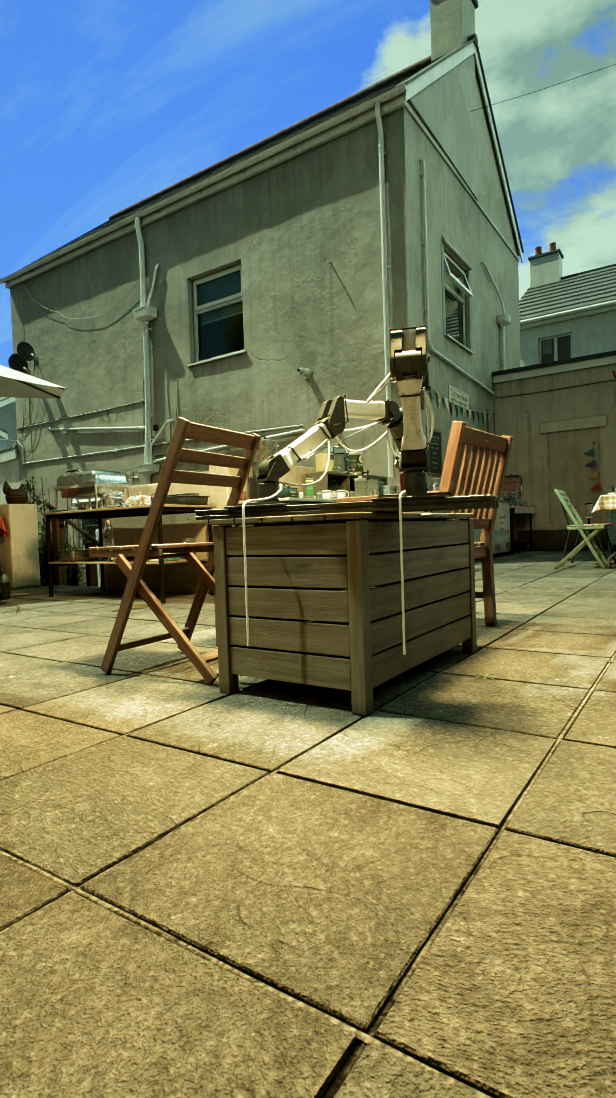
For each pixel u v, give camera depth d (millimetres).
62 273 11619
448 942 712
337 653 1621
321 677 1654
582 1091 521
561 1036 577
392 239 7752
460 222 9329
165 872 880
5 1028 609
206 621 3378
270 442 4679
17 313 12527
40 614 3962
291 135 9398
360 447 8156
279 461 1831
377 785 1153
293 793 1130
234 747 1382
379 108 7614
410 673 2023
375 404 2027
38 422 12285
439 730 1449
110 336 10918
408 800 1085
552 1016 601
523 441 10417
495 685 1836
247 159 8761
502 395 10580
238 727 1523
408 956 691
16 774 1273
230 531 1814
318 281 8401
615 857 890
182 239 9810
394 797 1099
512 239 11877
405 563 1802
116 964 694
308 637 1672
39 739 1484
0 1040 594
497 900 788
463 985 645
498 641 2519
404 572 1796
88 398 11360
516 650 2327
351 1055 574
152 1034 596
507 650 2333
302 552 1670
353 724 1526
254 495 4691
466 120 9493
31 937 746
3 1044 590
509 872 850
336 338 8282
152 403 10388
